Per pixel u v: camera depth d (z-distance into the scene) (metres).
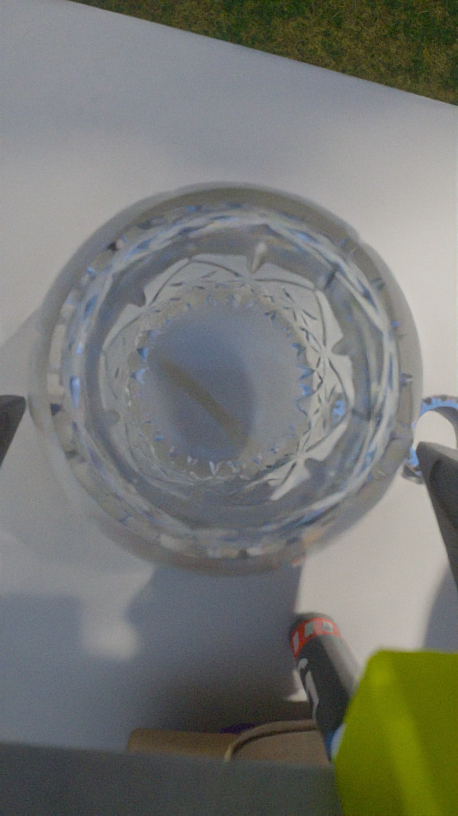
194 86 0.149
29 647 0.153
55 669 0.153
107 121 0.149
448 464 0.106
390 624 0.157
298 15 0.855
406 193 0.153
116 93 0.148
